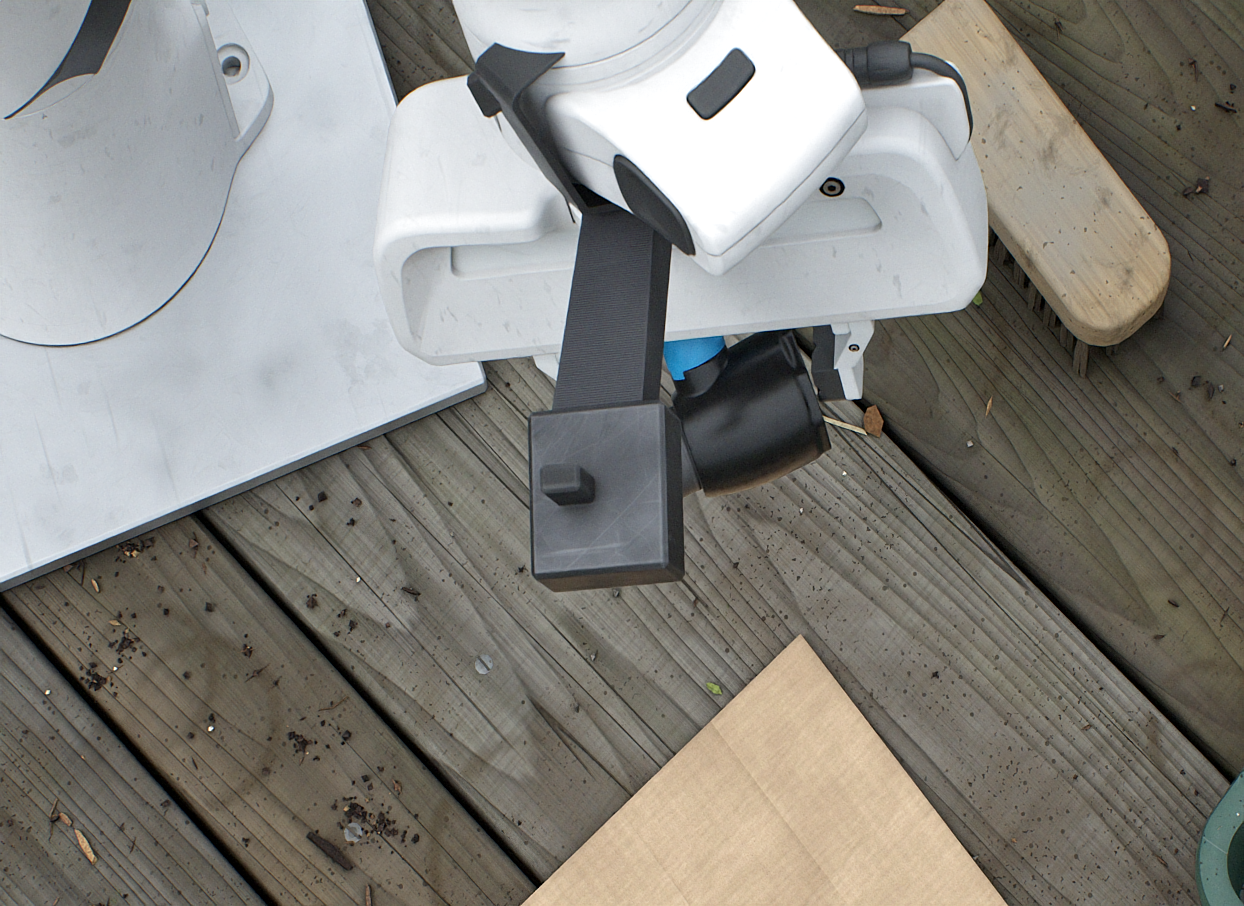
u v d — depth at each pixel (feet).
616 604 4.780
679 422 3.340
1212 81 5.022
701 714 4.732
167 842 4.677
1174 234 4.949
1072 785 4.701
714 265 3.295
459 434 4.856
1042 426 4.860
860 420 4.862
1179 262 4.935
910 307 3.655
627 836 4.666
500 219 3.548
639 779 4.704
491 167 3.579
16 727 4.726
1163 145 4.991
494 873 4.664
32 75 4.374
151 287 4.836
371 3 5.060
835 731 4.710
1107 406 4.869
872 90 3.485
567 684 4.745
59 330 4.829
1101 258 4.776
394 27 5.048
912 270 3.611
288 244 4.900
